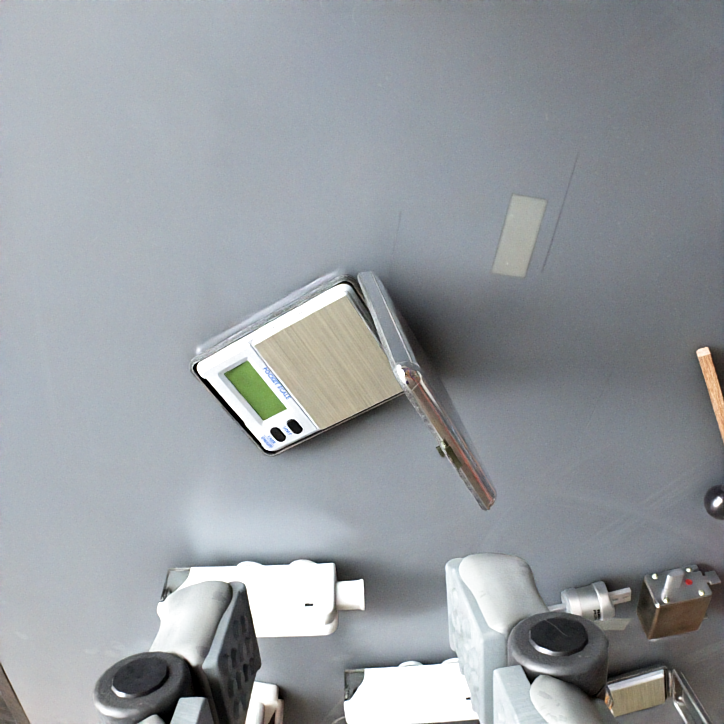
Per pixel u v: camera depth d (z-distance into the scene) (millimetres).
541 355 309
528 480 359
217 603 86
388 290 287
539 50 226
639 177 256
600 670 65
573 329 301
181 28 218
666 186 258
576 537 392
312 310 277
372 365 294
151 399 319
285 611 357
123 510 367
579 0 215
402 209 264
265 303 289
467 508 371
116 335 296
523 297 290
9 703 525
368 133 245
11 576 408
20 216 259
